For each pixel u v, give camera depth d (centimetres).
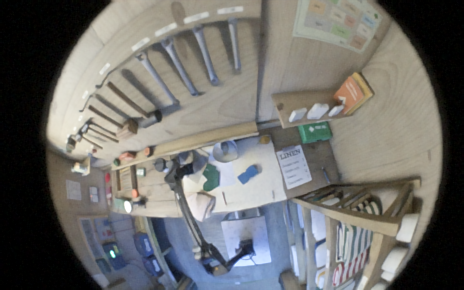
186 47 24.9
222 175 89.4
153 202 85.2
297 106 56.5
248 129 80.4
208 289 122.7
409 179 17.2
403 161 23.0
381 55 18.6
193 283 121.0
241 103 60.2
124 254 68.7
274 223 157.4
